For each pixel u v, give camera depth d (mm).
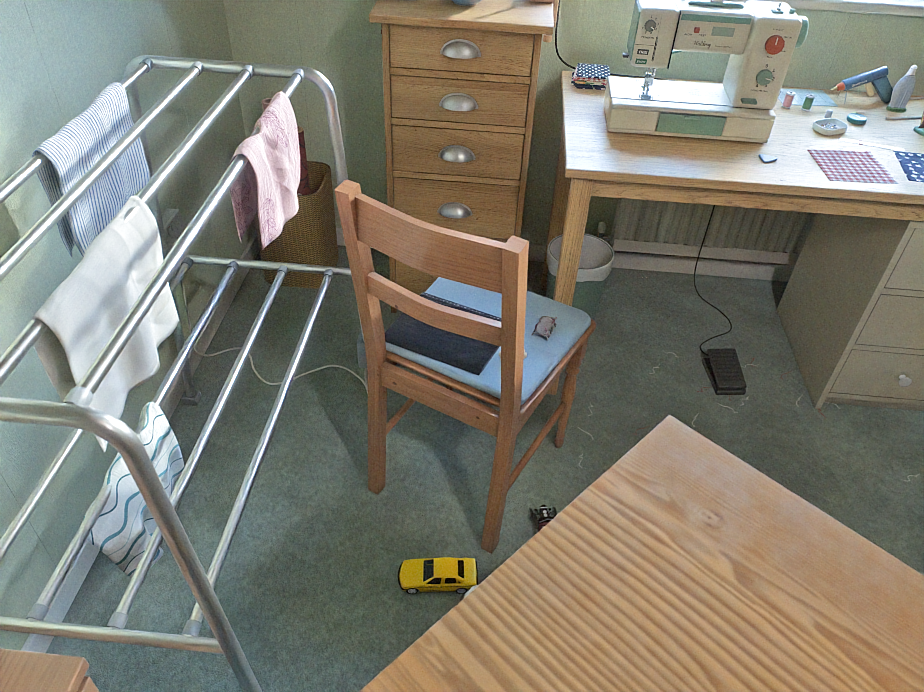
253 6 2176
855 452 2024
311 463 1925
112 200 1292
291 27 2206
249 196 1258
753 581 601
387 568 1700
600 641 557
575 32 2143
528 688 528
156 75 1808
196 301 2168
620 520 641
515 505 1847
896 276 1829
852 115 1901
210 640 1034
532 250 2636
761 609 582
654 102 1762
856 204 1683
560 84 2248
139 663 1512
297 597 1636
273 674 1505
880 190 1627
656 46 1684
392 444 1984
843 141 1810
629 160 1691
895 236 1786
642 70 2198
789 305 2393
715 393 2181
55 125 1424
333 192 2569
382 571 1693
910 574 611
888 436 2075
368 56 2243
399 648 1557
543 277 2498
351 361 2228
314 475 1895
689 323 2428
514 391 1402
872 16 2044
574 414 2094
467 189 2089
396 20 1766
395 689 524
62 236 1215
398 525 1790
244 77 1378
